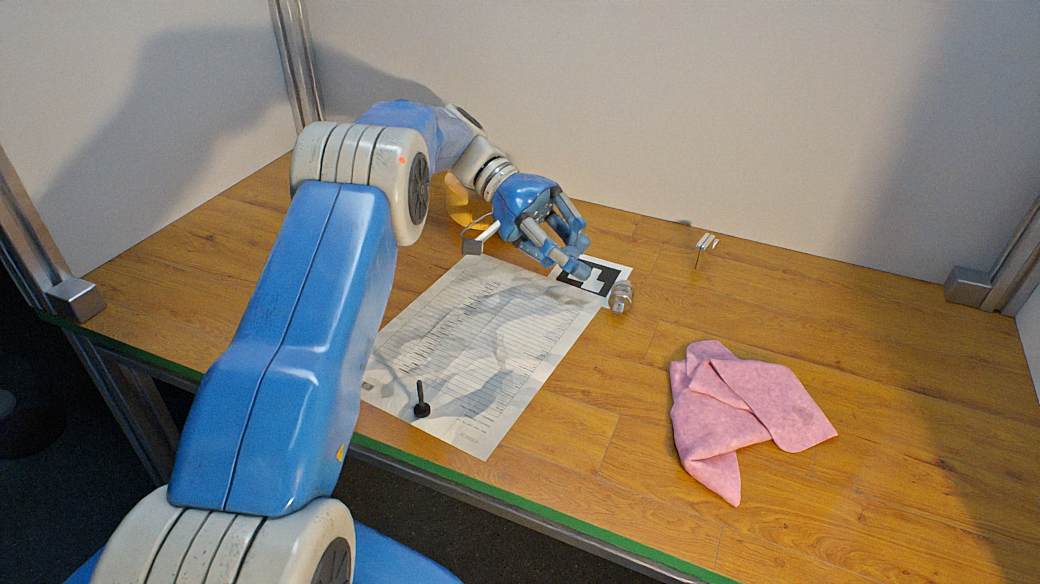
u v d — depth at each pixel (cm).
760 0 74.2
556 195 79.4
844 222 85.7
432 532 134.0
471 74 94.8
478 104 97.4
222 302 78.2
